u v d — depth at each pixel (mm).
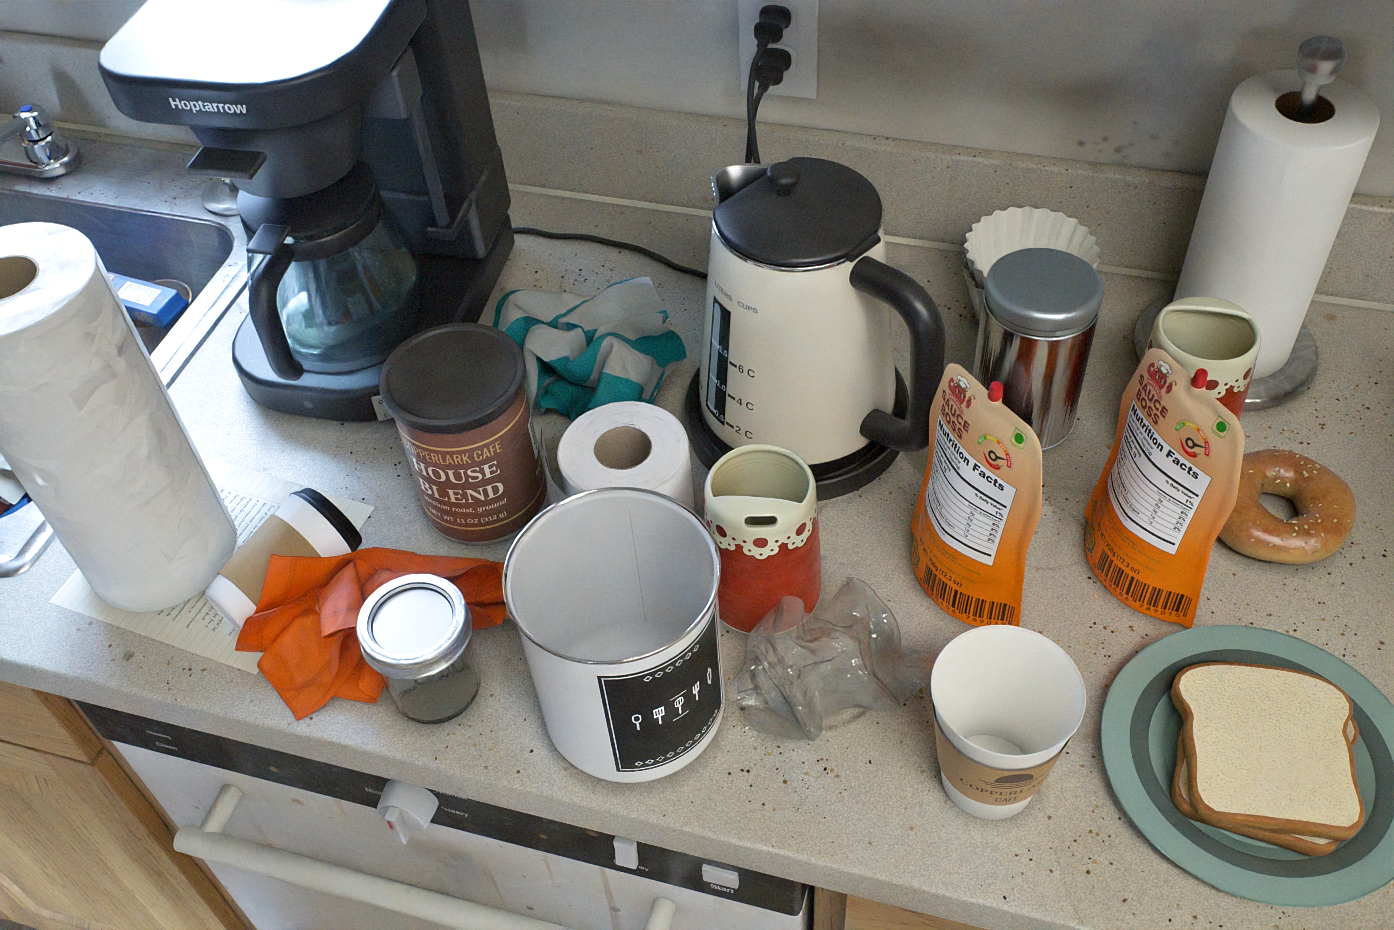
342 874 1041
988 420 826
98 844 1327
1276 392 1056
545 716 853
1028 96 1103
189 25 925
